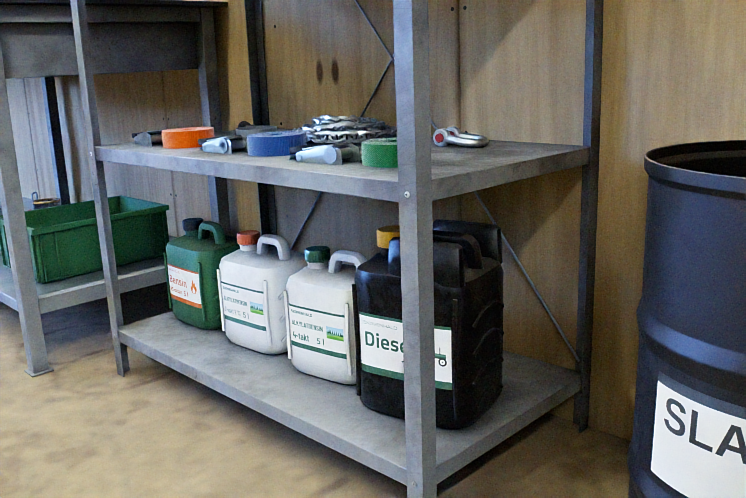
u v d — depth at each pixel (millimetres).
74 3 1566
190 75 2204
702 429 779
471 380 1193
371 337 1246
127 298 2395
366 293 1232
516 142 1403
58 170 2900
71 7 1580
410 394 1062
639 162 1268
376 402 1274
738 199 703
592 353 1413
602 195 1331
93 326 2140
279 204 2020
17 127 3305
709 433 772
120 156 1558
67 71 1783
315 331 1404
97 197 1673
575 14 1295
